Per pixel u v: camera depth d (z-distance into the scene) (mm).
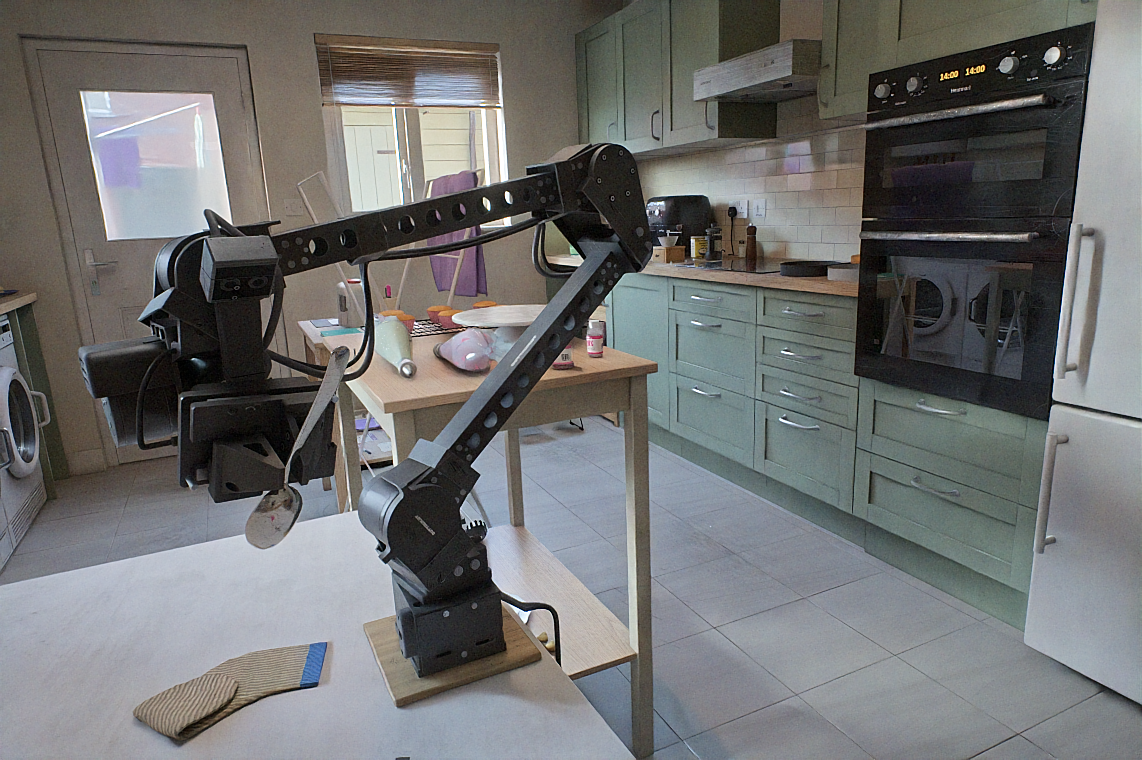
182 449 488
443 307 1868
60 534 2889
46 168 3340
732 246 3641
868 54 2411
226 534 2820
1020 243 1733
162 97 3501
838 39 2514
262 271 490
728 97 3021
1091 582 1670
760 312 2665
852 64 2475
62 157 3366
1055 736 1586
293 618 814
